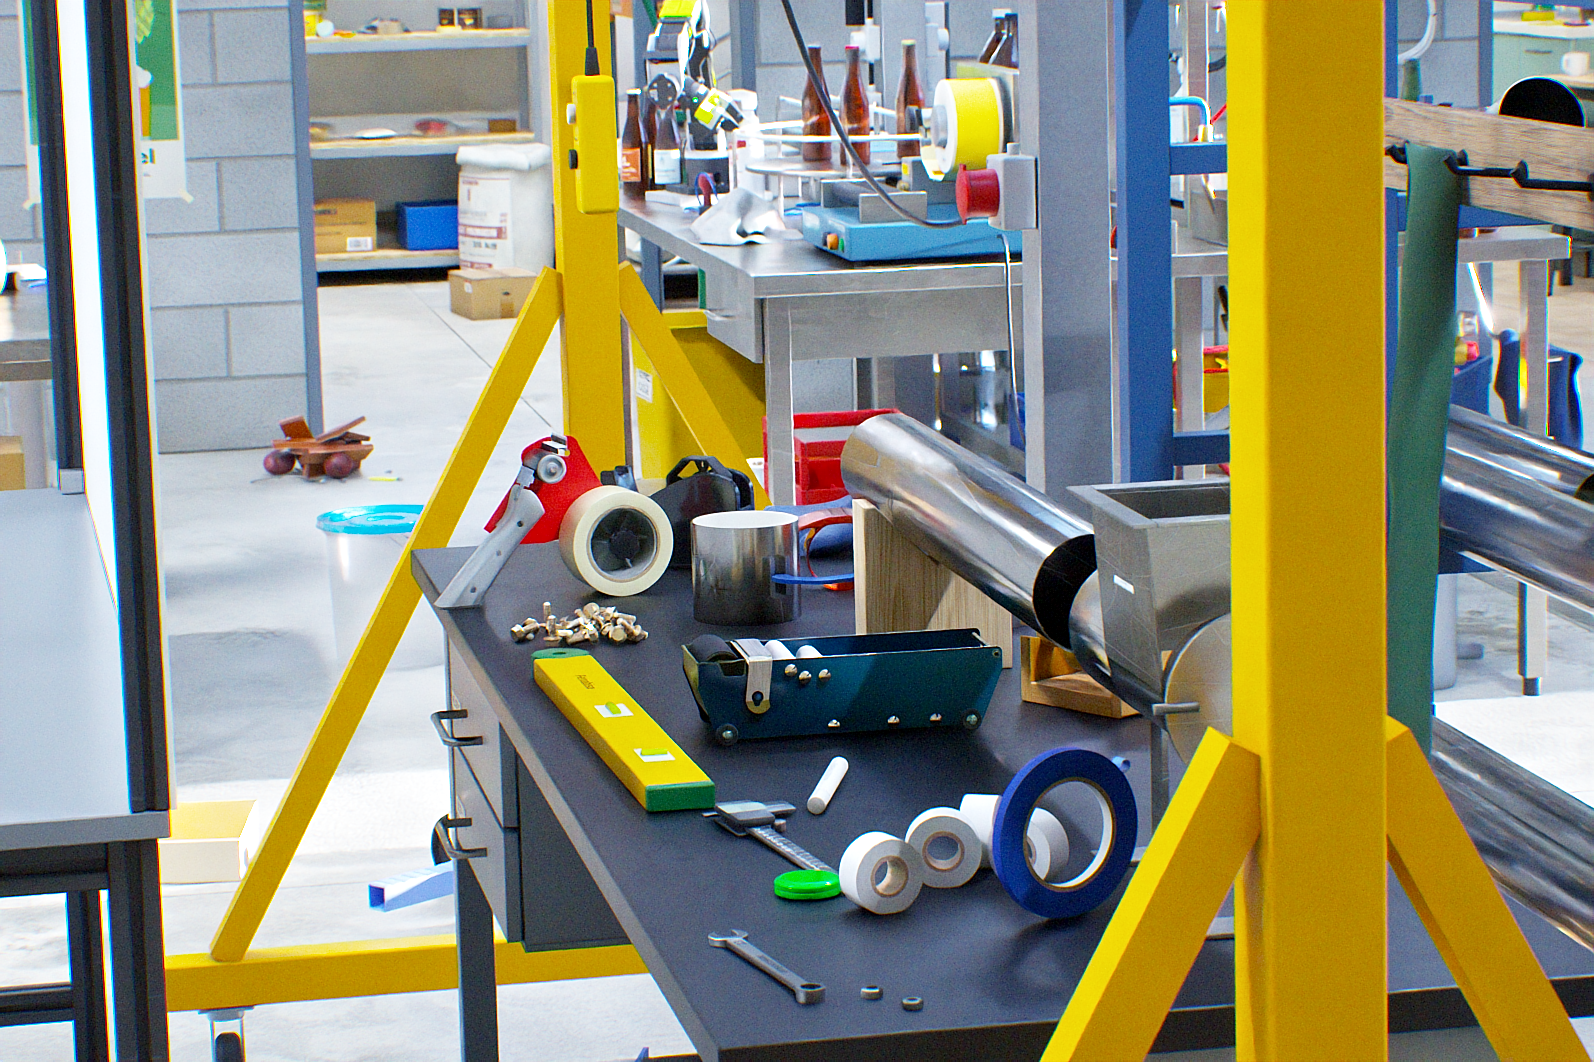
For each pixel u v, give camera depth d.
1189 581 2.797
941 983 2.709
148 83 10.813
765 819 3.137
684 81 8.092
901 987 2.702
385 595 5.063
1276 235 2.184
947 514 3.471
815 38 11.150
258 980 5.090
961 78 7.388
